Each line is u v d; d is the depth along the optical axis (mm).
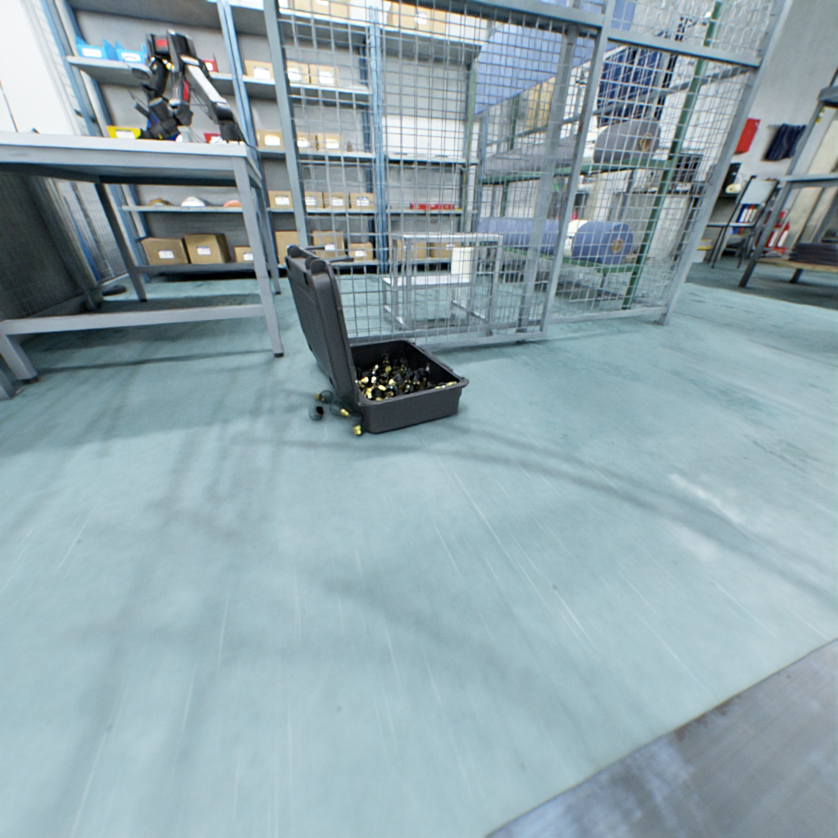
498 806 381
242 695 465
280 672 489
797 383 1334
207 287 2772
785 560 655
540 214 1435
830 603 584
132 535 688
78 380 1289
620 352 1604
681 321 2066
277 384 1278
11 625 539
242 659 502
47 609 561
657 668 498
